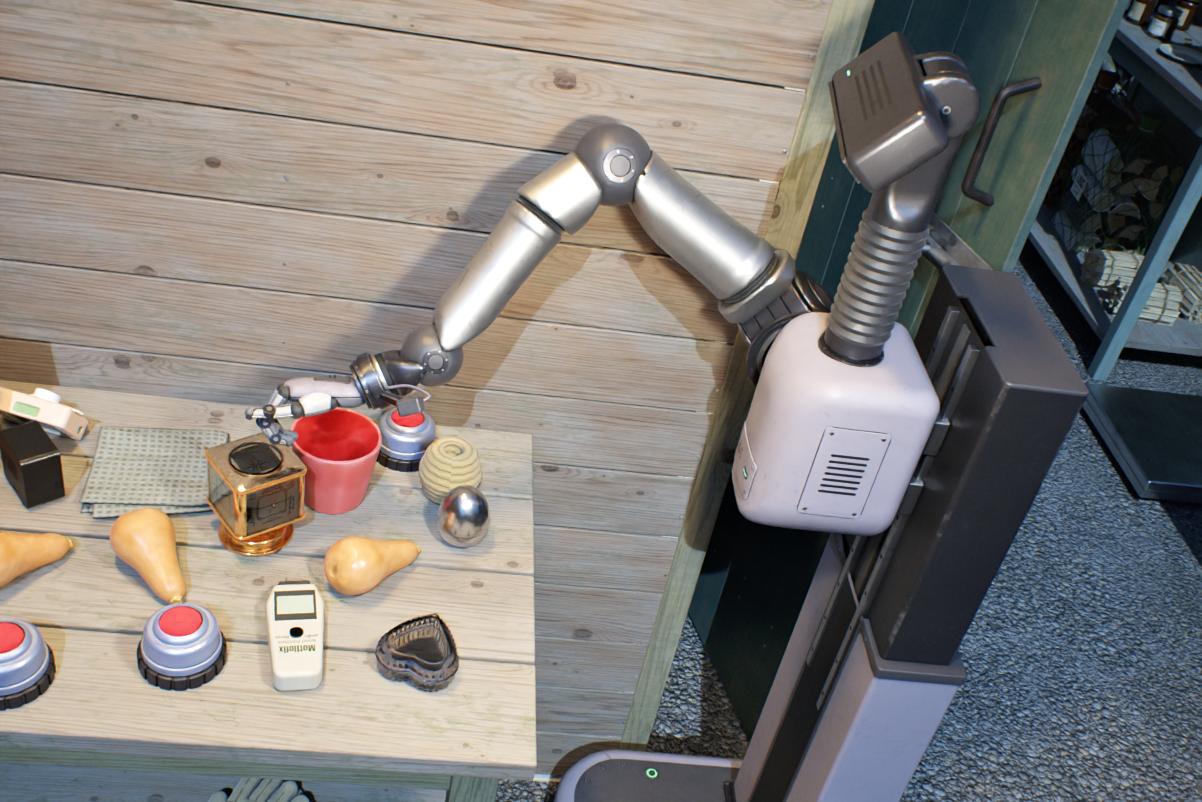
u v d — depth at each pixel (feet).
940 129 3.286
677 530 5.890
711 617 7.965
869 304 3.897
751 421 4.339
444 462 4.813
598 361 5.263
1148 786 7.829
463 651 4.336
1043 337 4.028
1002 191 5.006
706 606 8.033
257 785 5.845
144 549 4.267
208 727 3.899
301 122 4.548
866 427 3.978
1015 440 3.892
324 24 4.329
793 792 5.273
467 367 5.252
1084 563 9.594
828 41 4.438
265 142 4.590
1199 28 12.532
